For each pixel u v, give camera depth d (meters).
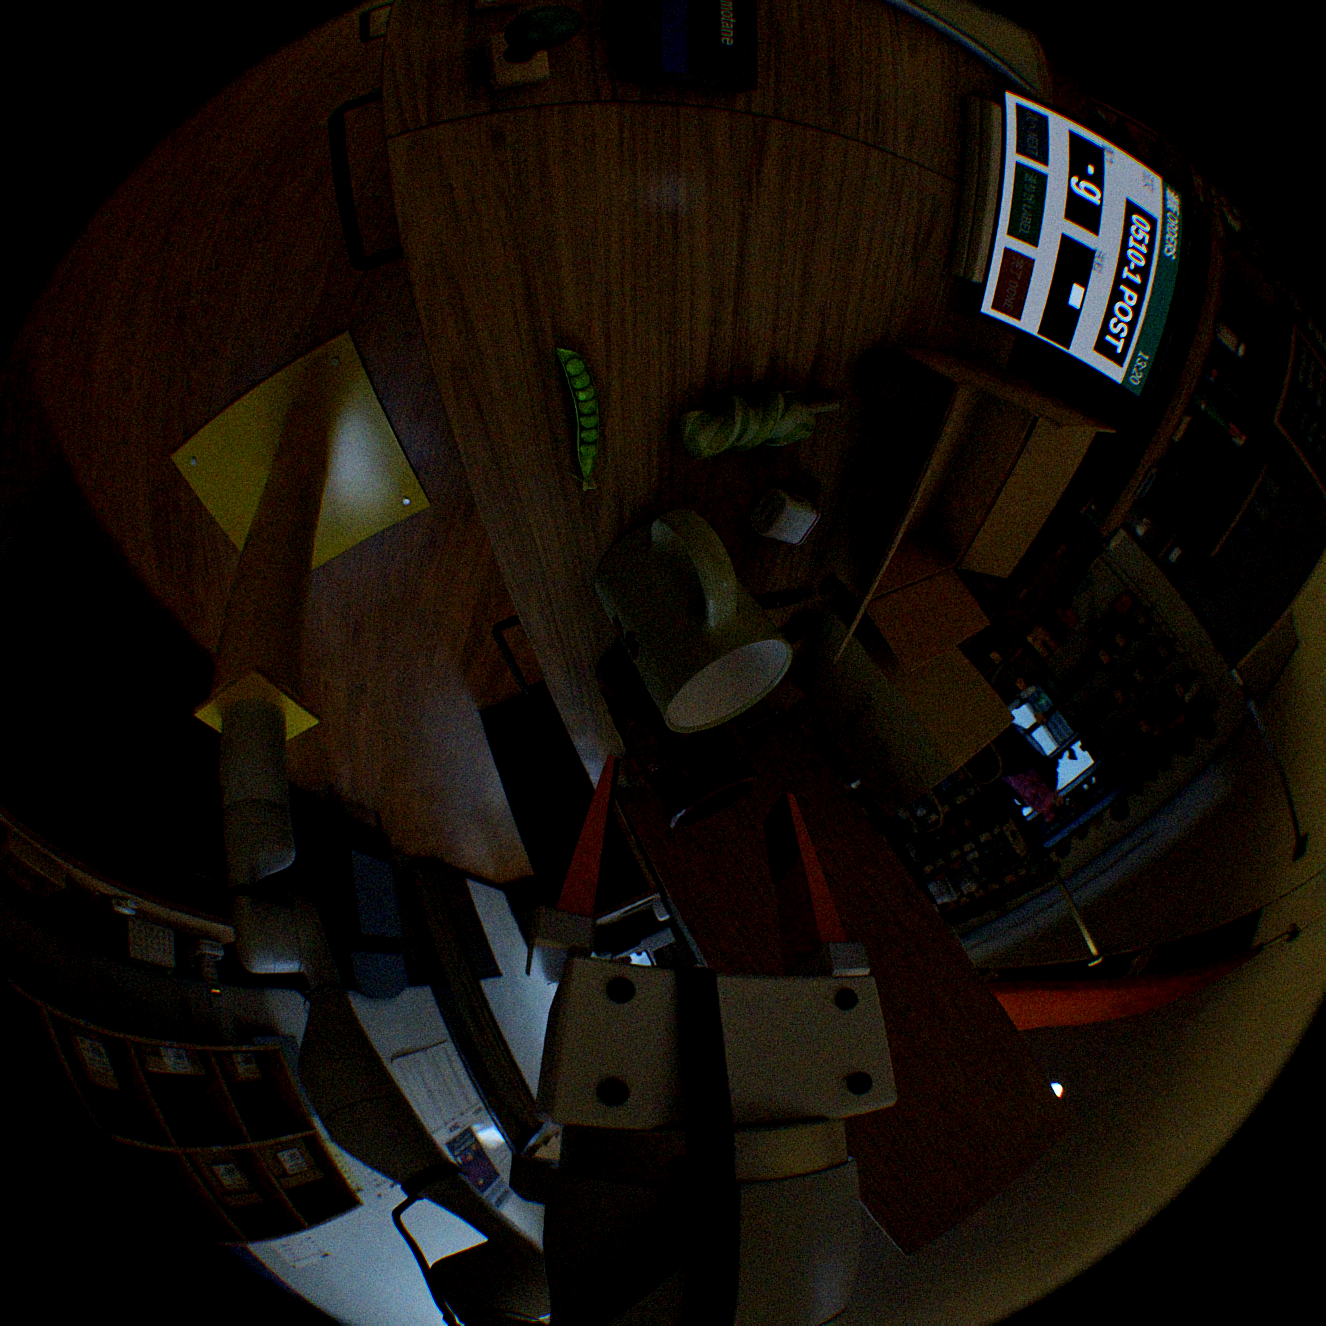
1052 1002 0.978
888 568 0.468
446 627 1.405
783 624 0.542
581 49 0.056
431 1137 0.203
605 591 0.331
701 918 0.567
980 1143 0.274
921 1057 0.395
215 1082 0.298
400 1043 1.288
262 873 0.347
